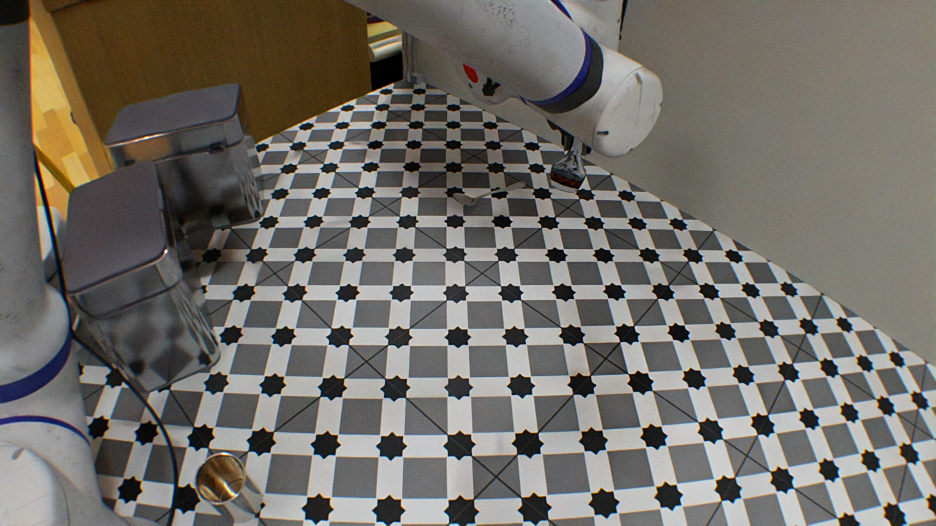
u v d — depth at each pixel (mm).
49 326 421
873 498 634
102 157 1117
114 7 859
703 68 892
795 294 934
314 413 722
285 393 741
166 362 698
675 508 641
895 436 707
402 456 685
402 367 787
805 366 812
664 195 1109
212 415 704
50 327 421
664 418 741
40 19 1016
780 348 839
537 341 834
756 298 922
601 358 815
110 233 618
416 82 1444
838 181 811
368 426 714
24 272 369
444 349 815
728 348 837
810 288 948
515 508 640
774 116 842
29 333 396
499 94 577
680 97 959
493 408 745
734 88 870
